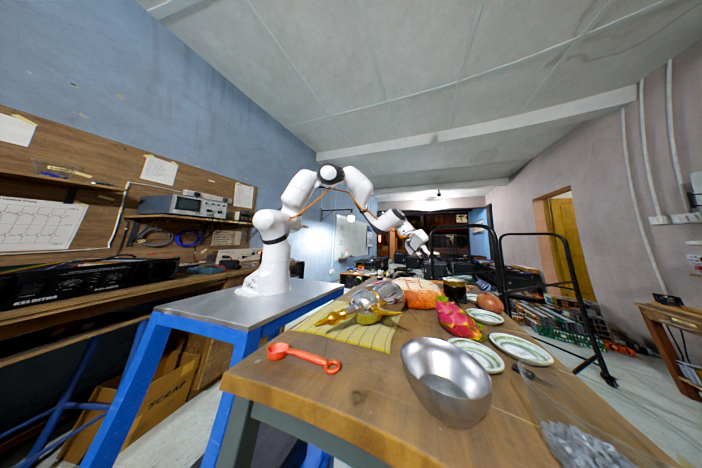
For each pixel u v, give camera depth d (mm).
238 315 533
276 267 738
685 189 1915
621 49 1953
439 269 4583
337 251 4430
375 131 2948
